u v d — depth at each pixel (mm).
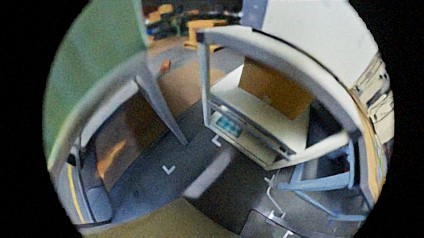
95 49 71
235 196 664
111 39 92
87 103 116
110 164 644
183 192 656
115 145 762
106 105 1051
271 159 674
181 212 374
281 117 479
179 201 480
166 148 830
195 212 481
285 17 172
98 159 625
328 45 135
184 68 1488
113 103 1074
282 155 418
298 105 388
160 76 1380
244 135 767
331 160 784
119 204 466
